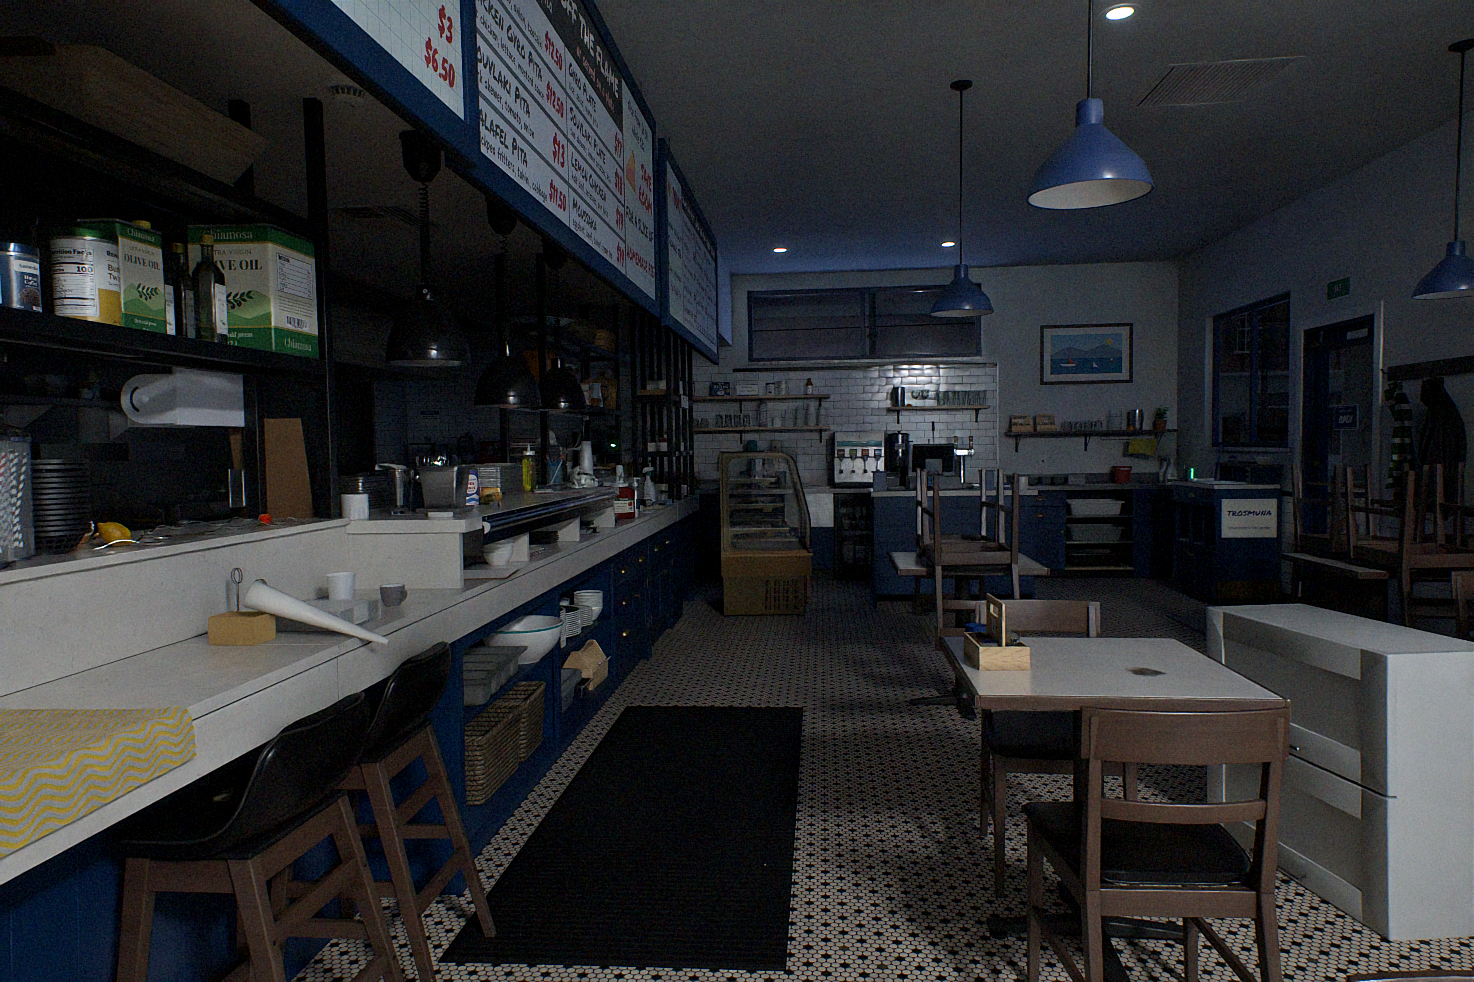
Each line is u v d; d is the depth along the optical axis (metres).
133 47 2.508
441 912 2.832
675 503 7.060
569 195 3.270
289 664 1.938
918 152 5.900
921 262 9.493
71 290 2.040
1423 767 2.624
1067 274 9.776
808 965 2.511
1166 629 6.832
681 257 5.895
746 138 5.574
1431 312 5.758
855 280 9.954
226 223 2.777
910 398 9.958
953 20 4.081
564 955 2.569
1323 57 4.600
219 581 2.339
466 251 5.059
